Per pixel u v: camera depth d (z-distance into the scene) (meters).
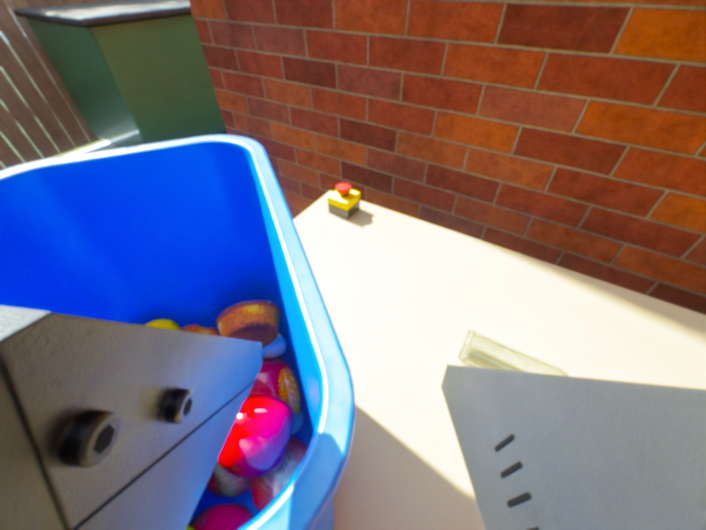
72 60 2.495
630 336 0.594
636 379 0.534
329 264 0.746
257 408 0.329
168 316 0.455
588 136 0.683
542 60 0.650
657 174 0.657
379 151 1.000
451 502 0.416
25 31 2.647
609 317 0.626
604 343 0.584
